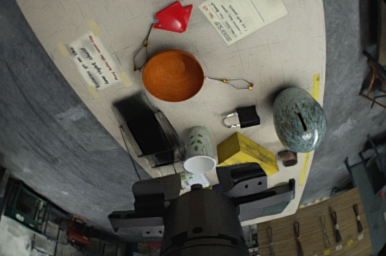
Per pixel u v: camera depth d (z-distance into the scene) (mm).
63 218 4314
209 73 450
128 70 441
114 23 358
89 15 338
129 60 422
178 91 448
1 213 2454
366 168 2128
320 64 415
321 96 486
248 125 492
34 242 2983
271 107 520
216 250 86
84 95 487
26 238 2910
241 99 502
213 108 524
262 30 369
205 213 121
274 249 2107
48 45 373
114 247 5759
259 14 343
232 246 92
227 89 481
